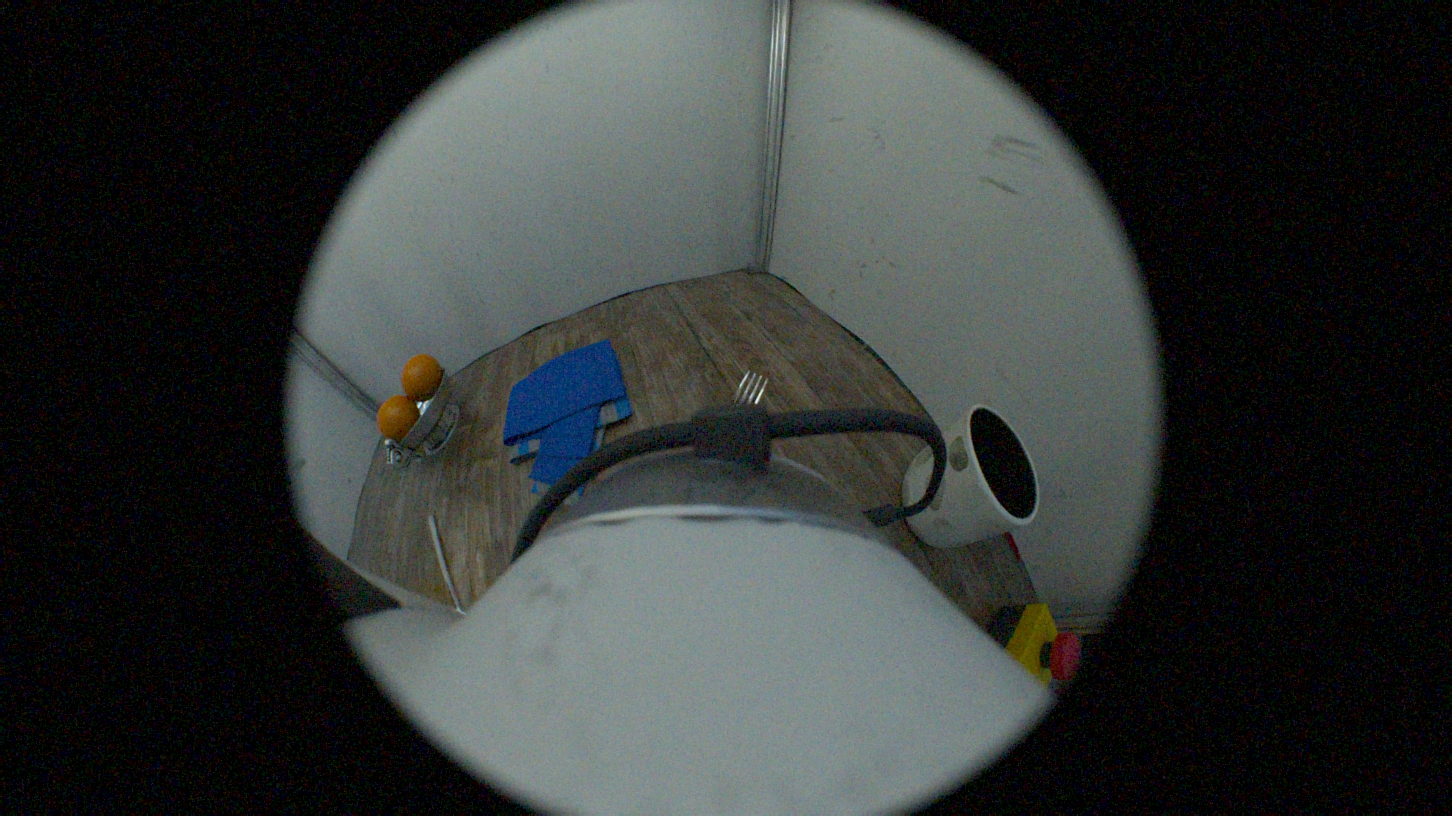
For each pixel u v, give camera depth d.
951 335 0.178
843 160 0.172
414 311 0.162
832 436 0.219
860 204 0.197
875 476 0.194
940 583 0.126
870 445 0.213
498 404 0.237
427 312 0.182
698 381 0.257
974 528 0.094
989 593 0.105
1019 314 0.098
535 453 0.198
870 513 0.068
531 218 0.199
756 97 0.162
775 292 0.383
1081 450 0.060
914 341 0.230
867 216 0.201
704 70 0.113
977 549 0.136
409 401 0.148
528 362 0.283
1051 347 0.077
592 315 0.345
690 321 0.323
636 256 0.339
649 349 0.288
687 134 0.196
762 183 0.292
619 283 0.365
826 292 0.327
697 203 0.299
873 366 0.281
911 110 0.070
